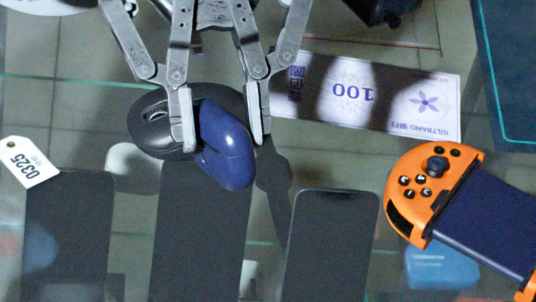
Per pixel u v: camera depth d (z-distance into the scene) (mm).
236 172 926
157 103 1145
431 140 1200
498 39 1286
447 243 1111
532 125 1223
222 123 923
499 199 1141
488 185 1149
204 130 934
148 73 927
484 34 1288
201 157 952
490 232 1118
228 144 919
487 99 1236
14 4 1226
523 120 1225
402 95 1229
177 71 929
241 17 930
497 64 1265
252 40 934
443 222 1118
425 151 1150
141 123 1139
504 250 1108
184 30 926
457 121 1218
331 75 1232
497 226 1123
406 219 1109
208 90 1146
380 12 1265
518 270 1098
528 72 1264
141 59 927
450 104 1230
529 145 1208
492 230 1120
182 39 926
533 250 1112
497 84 1249
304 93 1214
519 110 1233
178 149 1131
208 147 938
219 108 938
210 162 940
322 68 1236
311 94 1215
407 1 1279
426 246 1123
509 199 1143
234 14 930
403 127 1205
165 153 1132
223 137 919
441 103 1229
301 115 1198
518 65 1268
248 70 934
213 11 935
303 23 939
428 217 1106
